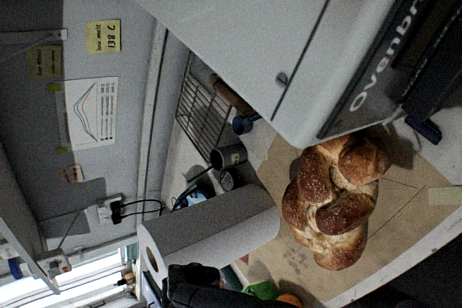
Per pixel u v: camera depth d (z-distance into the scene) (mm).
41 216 675
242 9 95
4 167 439
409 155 263
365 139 268
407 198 274
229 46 106
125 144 705
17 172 528
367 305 1160
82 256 890
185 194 606
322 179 298
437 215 244
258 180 488
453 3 77
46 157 562
